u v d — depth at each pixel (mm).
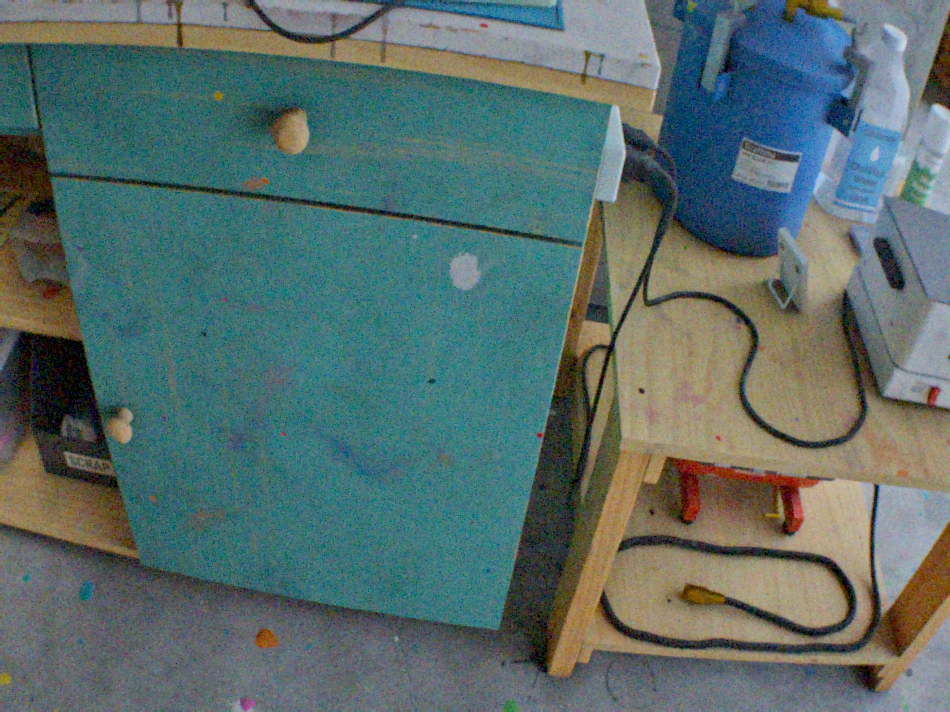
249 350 872
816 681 1288
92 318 856
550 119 690
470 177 730
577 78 612
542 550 1399
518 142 706
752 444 908
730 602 1236
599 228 1384
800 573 1304
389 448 951
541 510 1452
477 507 1006
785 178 1048
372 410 915
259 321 846
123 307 844
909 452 934
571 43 603
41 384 1173
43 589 1198
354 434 941
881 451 929
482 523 1025
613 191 803
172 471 1007
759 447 906
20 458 1225
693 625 1221
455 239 772
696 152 1080
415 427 928
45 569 1221
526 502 996
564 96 676
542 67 610
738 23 943
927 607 1153
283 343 863
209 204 759
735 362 990
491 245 774
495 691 1225
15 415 1252
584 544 1079
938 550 1146
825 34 991
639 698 1243
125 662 1152
